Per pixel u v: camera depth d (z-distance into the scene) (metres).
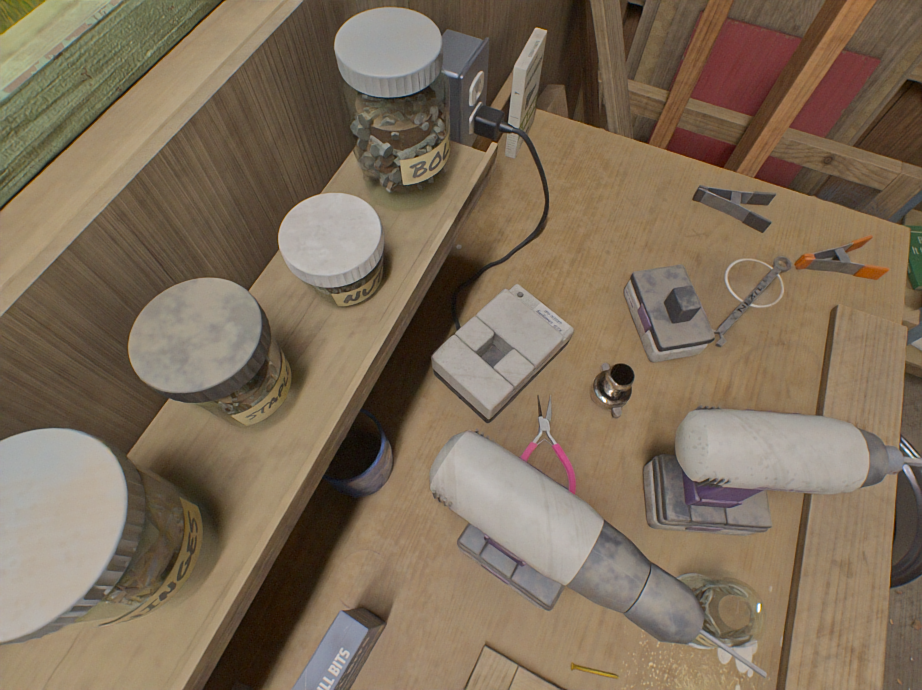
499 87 0.836
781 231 0.799
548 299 0.742
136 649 0.309
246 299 0.298
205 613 0.318
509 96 0.828
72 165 0.287
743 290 0.752
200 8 0.336
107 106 0.304
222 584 0.325
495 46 0.745
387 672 0.545
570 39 1.197
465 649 0.555
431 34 0.354
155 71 0.320
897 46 1.302
